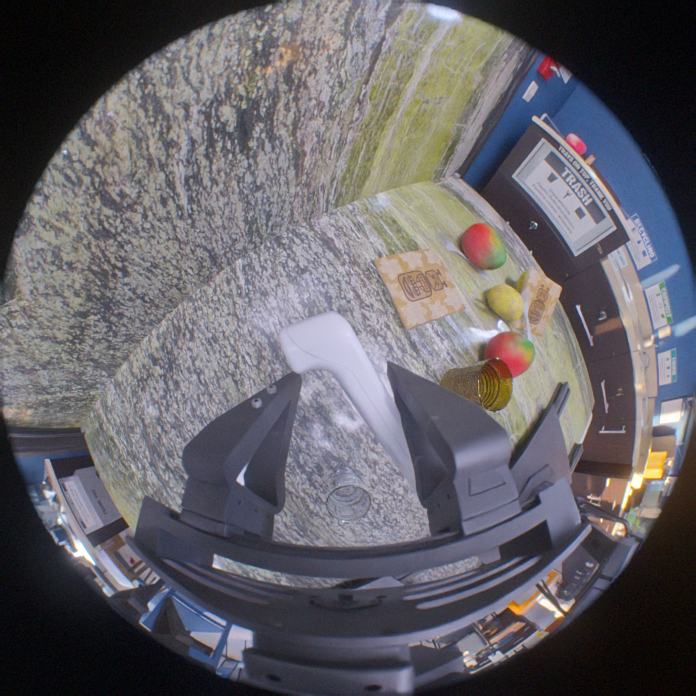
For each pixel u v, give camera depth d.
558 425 0.342
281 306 0.372
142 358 0.317
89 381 0.216
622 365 0.354
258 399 0.082
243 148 0.174
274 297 0.373
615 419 0.410
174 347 0.333
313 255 0.398
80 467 0.223
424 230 0.443
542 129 0.196
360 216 0.430
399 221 0.440
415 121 0.247
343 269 0.398
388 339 0.380
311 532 0.296
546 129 0.180
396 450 0.103
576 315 0.556
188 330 0.343
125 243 0.152
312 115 0.174
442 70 0.103
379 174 0.384
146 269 0.220
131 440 0.275
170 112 0.054
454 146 0.364
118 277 0.178
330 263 0.398
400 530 0.311
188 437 0.305
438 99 0.187
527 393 0.395
